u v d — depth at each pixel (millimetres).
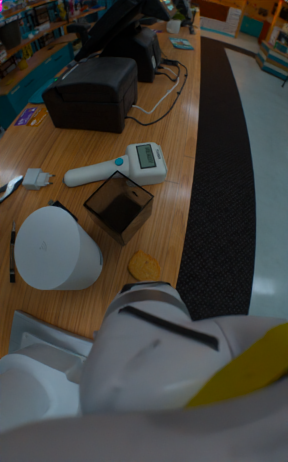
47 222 206
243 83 2161
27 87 1374
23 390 128
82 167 350
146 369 64
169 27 749
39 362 179
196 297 1168
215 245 1291
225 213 1376
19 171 386
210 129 1690
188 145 412
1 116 1435
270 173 1537
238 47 3020
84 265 214
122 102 346
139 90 492
